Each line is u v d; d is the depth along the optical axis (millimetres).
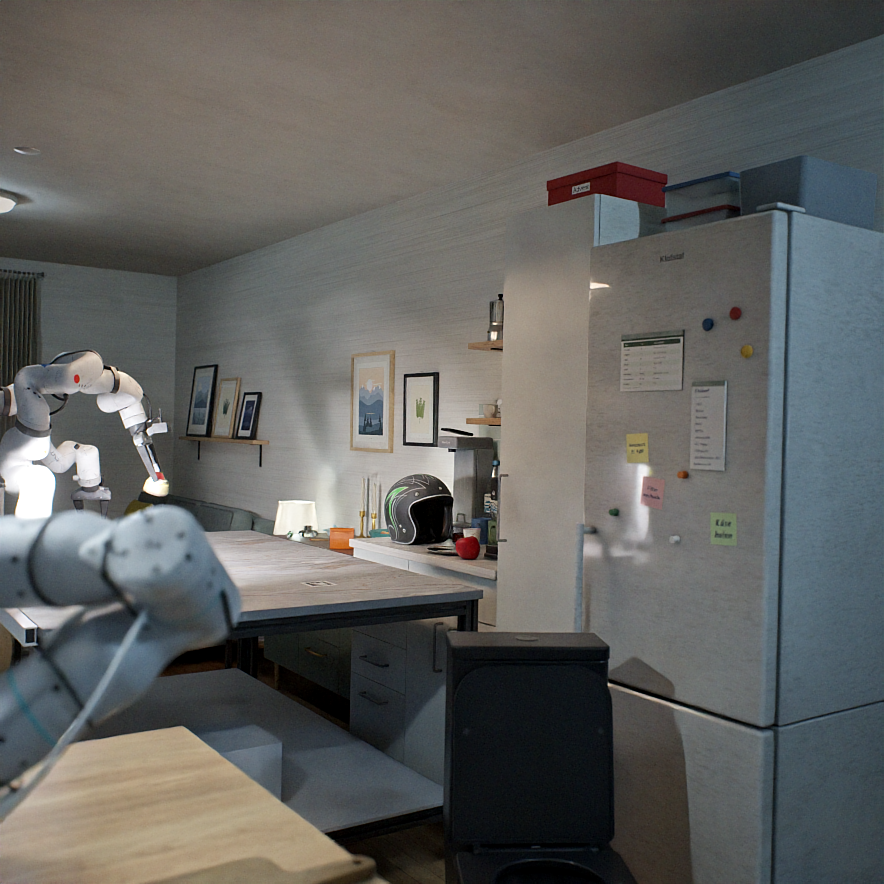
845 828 2338
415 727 3395
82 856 1315
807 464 2225
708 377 2289
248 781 1607
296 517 5050
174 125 3593
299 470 5527
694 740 2305
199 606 1044
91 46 2856
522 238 2921
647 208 2777
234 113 3438
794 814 2221
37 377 2738
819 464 2252
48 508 2731
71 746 1759
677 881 2341
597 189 2838
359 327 4984
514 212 3946
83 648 1018
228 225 5371
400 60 2905
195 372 6874
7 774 997
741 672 2197
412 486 3605
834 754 2306
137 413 3167
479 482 3935
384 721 3567
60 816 1446
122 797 1526
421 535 3648
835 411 2284
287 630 2564
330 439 5223
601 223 2676
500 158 3921
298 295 5577
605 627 2558
